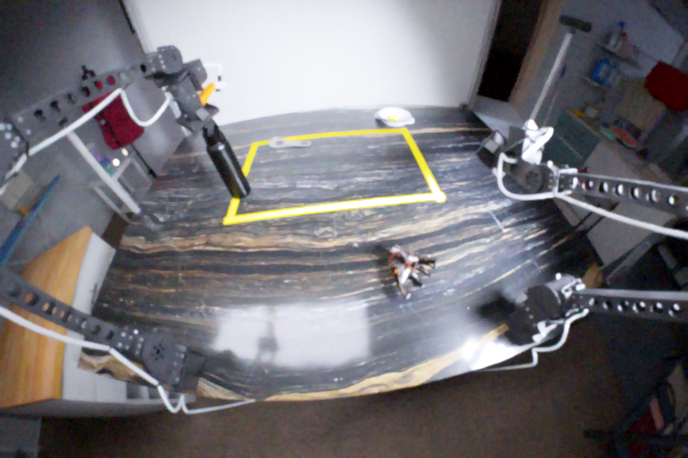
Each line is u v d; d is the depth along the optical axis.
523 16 2.429
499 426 0.888
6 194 0.554
